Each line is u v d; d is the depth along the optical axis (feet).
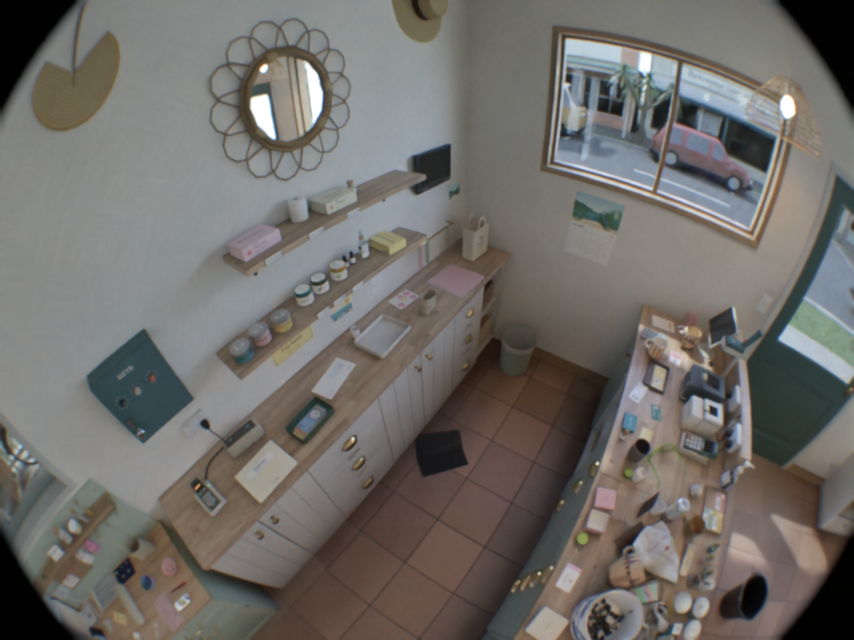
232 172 2.989
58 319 1.837
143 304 2.649
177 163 2.434
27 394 1.571
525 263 7.592
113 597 2.116
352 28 3.213
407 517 5.979
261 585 4.719
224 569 3.123
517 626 2.694
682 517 2.925
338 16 2.962
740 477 5.547
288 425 4.195
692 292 5.420
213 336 3.547
